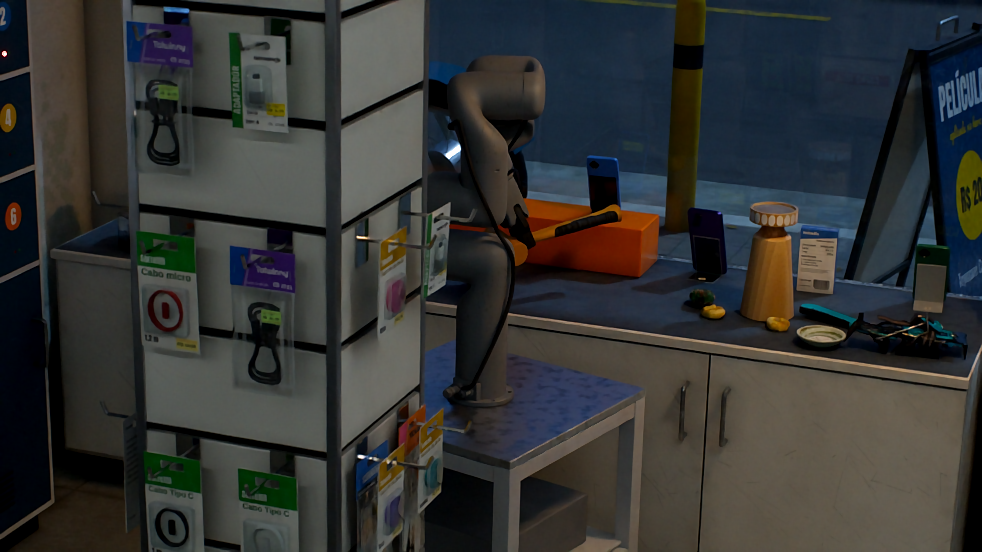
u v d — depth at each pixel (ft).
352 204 7.169
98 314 14.201
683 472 12.892
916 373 12.132
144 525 7.725
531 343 13.021
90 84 15.284
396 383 7.809
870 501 12.484
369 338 7.485
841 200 23.051
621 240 13.824
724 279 13.878
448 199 11.381
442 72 19.760
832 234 13.481
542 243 14.046
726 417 12.673
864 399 12.306
